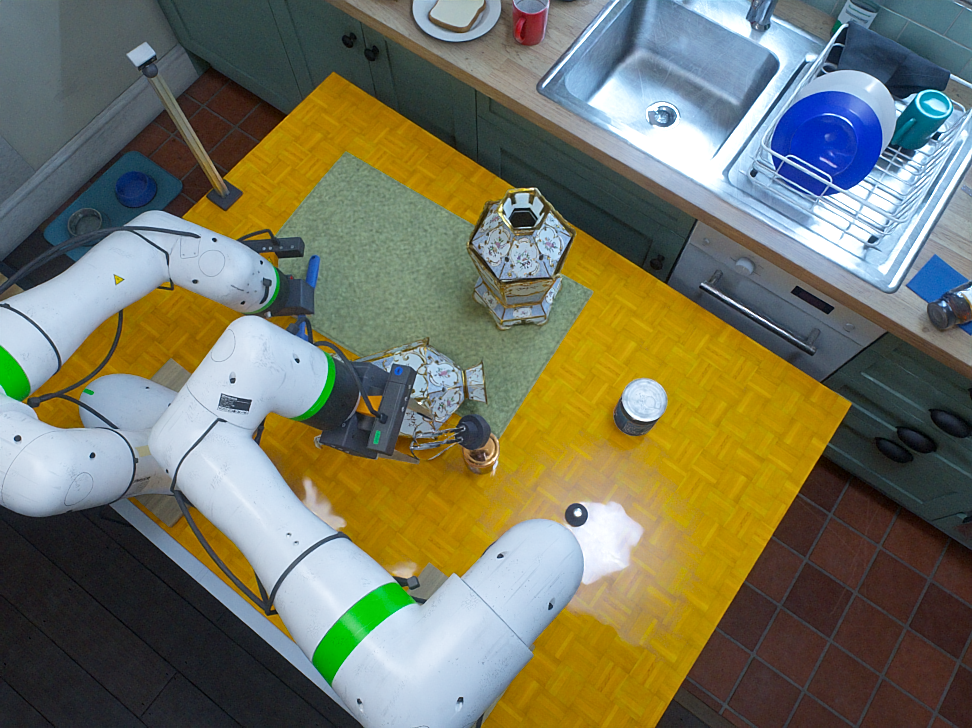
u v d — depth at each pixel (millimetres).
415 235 1665
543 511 1455
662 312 1606
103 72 2411
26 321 971
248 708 2004
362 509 1455
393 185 1710
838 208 1419
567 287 1622
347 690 750
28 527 2168
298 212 1684
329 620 765
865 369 1680
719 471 1485
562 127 1570
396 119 1779
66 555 2141
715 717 2001
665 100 1805
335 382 980
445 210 1688
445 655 736
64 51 2255
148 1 2401
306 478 1476
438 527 1444
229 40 2348
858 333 1552
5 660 2043
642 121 1783
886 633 2080
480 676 739
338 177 1717
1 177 2311
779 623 2088
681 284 1829
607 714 1330
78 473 866
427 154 1745
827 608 2102
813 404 1535
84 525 2171
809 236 1478
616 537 1439
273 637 1375
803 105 1416
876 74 1503
